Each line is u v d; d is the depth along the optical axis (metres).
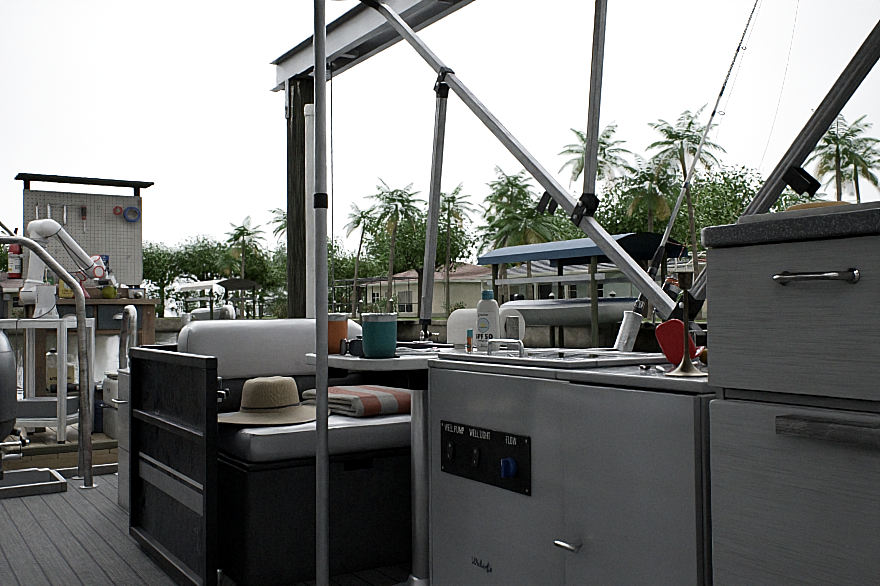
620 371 1.636
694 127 40.432
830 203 1.257
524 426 1.792
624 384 1.549
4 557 2.831
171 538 2.623
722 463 1.306
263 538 2.465
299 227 4.929
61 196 6.258
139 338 6.443
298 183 4.935
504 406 1.851
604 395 1.565
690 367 1.511
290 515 2.509
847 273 1.135
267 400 2.662
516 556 1.814
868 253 1.127
